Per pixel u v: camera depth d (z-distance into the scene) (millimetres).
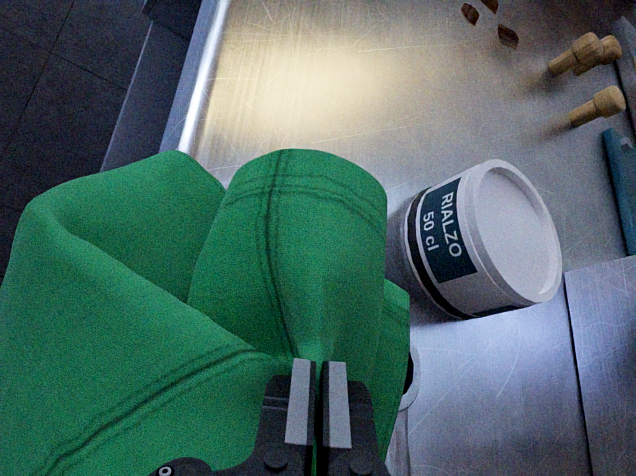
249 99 226
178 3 1054
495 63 406
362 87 283
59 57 1133
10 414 145
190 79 221
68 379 138
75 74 1144
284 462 101
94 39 1202
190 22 1096
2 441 145
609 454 299
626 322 316
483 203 247
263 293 159
